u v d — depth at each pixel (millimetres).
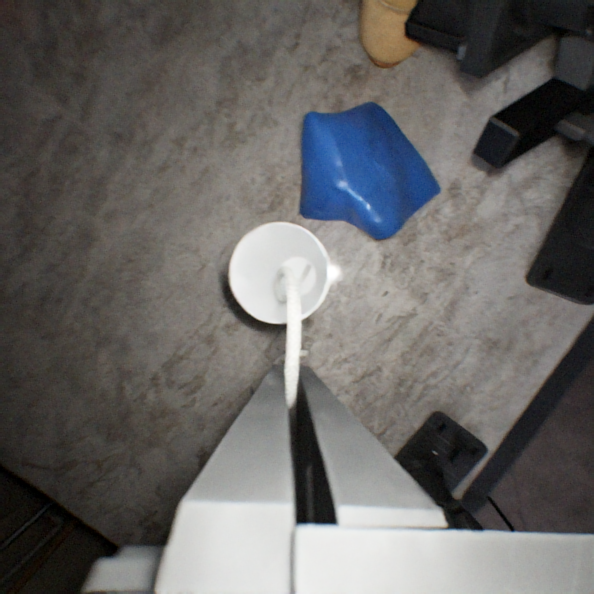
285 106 309
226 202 325
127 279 350
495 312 292
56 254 361
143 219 341
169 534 365
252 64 311
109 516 376
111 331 357
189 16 317
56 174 354
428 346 304
